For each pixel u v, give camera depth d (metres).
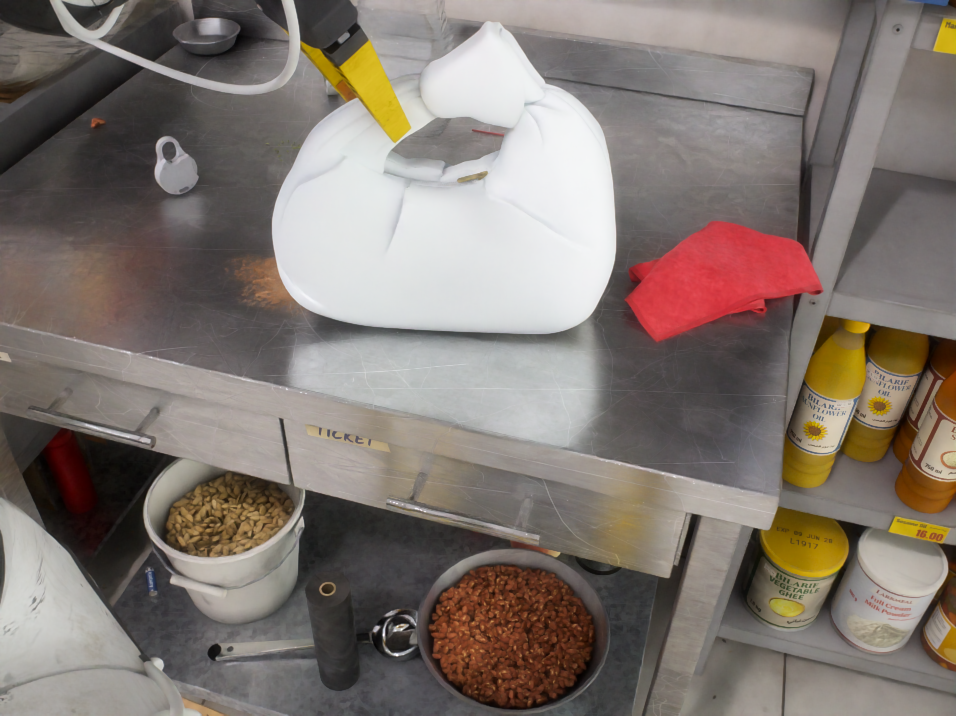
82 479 1.535
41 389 0.952
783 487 1.228
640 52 1.213
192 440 0.931
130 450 1.687
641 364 0.827
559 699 1.229
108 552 1.698
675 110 1.208
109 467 1.655
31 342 0.856
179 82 1.241
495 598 1.348
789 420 1.148
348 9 0.643
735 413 0.783
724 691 1.517
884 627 1.358
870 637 1.382
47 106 1.138
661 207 1.027
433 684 1.299
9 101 1.336
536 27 1.255
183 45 1.293
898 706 1.499
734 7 1.164
